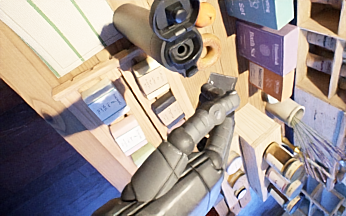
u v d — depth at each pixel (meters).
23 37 0.331
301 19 2.093
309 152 0.648
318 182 4.228
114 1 0.389
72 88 0.365
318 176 3.256
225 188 0.762
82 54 0.388
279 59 0.502
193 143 0.128
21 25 0.324
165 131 0.555
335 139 2.448
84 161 1.439
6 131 1.111
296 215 4.824
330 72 2.304
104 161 0.507
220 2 0.528
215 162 0.127
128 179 0.573
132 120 0.455
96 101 0.389
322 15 2.156
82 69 0.401
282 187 0.675
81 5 0.359
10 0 0.306
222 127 0.146
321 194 4.247
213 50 0.540
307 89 2.464
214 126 0.150
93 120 0.429
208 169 0.122
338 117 2.241
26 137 1.177
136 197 0.109
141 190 0.110
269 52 0.520
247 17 0.496
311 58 2.380
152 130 0.529
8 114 1.088
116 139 0.445
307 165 0.614
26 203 1.317
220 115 0.139
